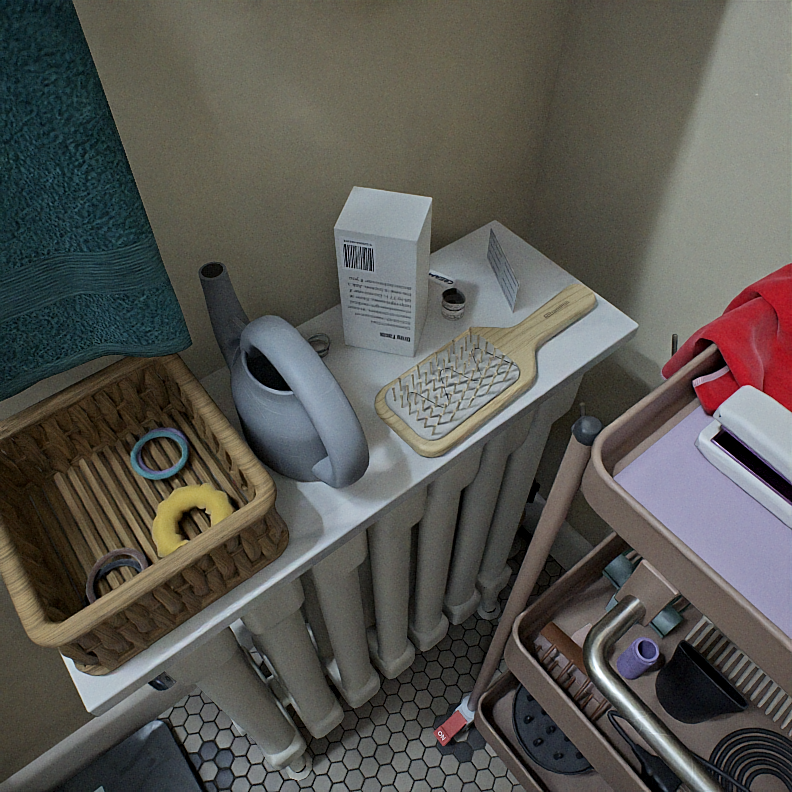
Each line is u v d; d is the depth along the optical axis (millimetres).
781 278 427
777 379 420
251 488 434
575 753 831
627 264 698
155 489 480
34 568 403
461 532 776
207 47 410
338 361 561
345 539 473
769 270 568
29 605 357
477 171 666
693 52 524
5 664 691
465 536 778
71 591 431
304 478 482
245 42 424
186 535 464
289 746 850
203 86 425
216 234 509
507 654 633
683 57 532
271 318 425
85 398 454
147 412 508
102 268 359
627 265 699
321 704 818
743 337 397
